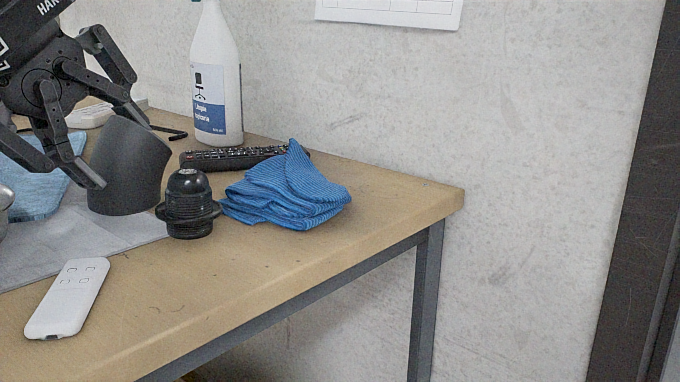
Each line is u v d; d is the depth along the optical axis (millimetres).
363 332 800
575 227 550
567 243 560
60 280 371
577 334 576
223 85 709
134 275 399
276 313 443
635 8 469
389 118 674
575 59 512
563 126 534
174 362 374
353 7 663
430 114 633
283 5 749
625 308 524
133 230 473
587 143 523
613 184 516
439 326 701
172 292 377
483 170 604
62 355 309
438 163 642
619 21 479
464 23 577
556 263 573
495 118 580
